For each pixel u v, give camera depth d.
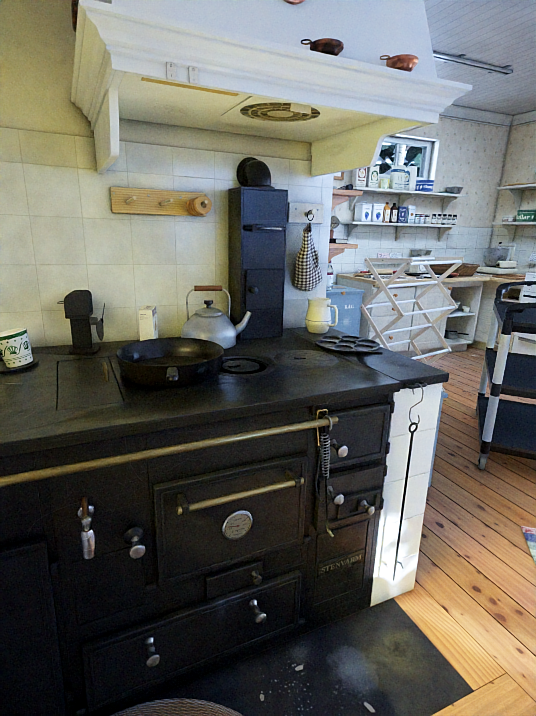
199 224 1.581
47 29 1.268
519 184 4.498
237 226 1.541
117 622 1.066
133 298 1.553
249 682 1.215
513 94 3.993
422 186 4.309
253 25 0.929
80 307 1.361
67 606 0.999
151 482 1.004
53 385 1.121
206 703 1.153
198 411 0.987
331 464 1.191
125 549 1.019
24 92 1.282
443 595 1.524
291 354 1.459
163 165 1.480
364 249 4.406
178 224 1.551
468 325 4.637
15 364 1.233
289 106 1.181
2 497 0.876
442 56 3.121
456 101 4.224
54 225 1.393
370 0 1.058
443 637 1.369
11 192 1.324
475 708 1.173
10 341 1.208
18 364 1.235
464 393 3.445
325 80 0.984
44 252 1.401
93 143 1.379
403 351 4.335
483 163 4.766
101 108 1.111
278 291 1.627
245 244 1.537
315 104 1.014
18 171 1.318
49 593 0.948
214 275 1.655
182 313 1.642
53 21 1.269
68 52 1.301
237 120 1.375
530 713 1.168
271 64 0.923
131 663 1.088
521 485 2.205
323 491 1.209
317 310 1.734
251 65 0.910
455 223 4.625
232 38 0.854
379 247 4.476
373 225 4.375
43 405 0.997
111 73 0.852
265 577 1.232
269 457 1.128
